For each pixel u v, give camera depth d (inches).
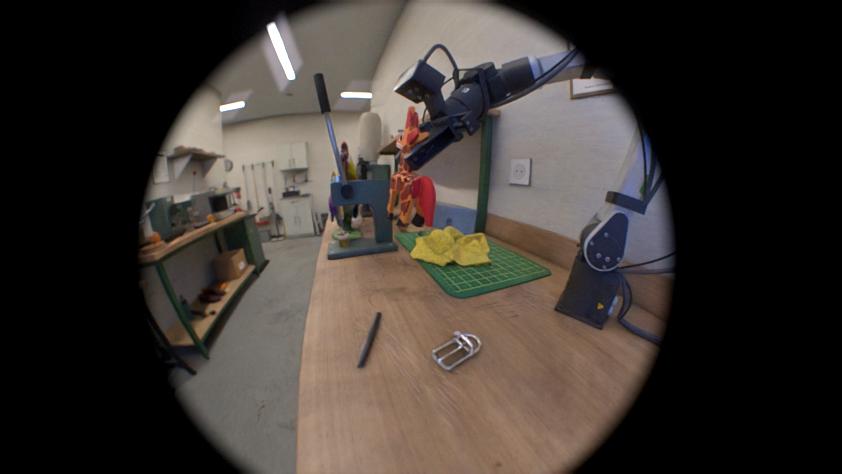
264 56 51.75
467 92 9.68
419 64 7.58
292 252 123.98
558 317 10.69
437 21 27.34
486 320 11.10
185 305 42.85
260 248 100.43
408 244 23.99
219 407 28.80
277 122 127.00
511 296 13.31
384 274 16.89
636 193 6.71
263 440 25.48
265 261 104.72
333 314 11.77
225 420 26.60
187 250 54.93
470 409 6.25
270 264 105.41
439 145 10.38
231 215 71.57
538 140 18.17
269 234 150.89
